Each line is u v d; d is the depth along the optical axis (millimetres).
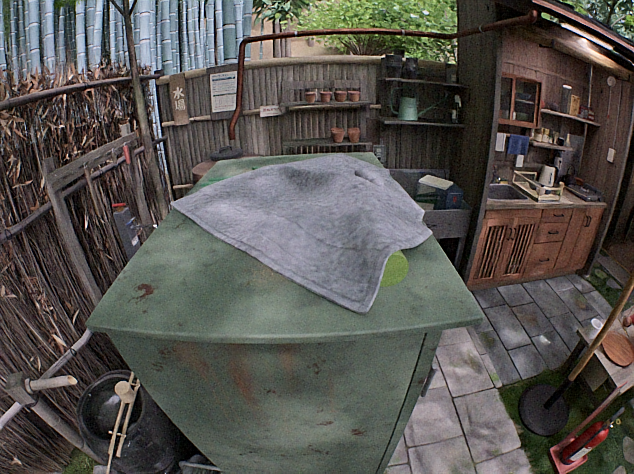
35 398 641
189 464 852
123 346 290
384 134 2217
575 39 1249
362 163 687
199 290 307
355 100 1874
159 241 402
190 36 4672
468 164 2022
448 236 2067
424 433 1341
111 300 283
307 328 261
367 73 2029
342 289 298
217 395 336
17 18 2635
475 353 1800
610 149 1810
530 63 1867
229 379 317
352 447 440
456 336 1959
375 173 555
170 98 2003
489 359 1727
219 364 302
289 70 1991
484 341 1882
